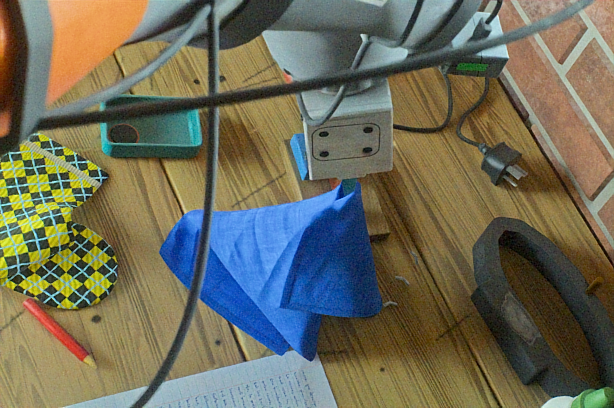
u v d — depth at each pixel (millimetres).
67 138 1078
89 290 988
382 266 1110
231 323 1021
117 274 1008
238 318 1022
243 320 1022
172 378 970
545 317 1140
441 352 1074
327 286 972
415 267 1123
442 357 1072
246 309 1030
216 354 996
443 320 1097
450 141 1239
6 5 303
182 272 1030
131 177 1075
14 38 306
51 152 1057
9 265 962
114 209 1049
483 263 1124
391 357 1053
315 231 921
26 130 319
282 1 506
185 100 336
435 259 1137
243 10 499
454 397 1051
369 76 357
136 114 332
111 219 1041
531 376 1069
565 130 1245
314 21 555
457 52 373
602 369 1116
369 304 994
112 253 1016
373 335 1060
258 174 1126
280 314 997
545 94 1263
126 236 1036
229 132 1145
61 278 986
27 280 974
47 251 982
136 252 1030
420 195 1180
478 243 1146
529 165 1258
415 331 1078
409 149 1212
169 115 1129
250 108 1173
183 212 1075
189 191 1087
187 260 1039
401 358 1056
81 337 965
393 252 1124
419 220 1159
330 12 554
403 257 1125
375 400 1021
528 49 1275
